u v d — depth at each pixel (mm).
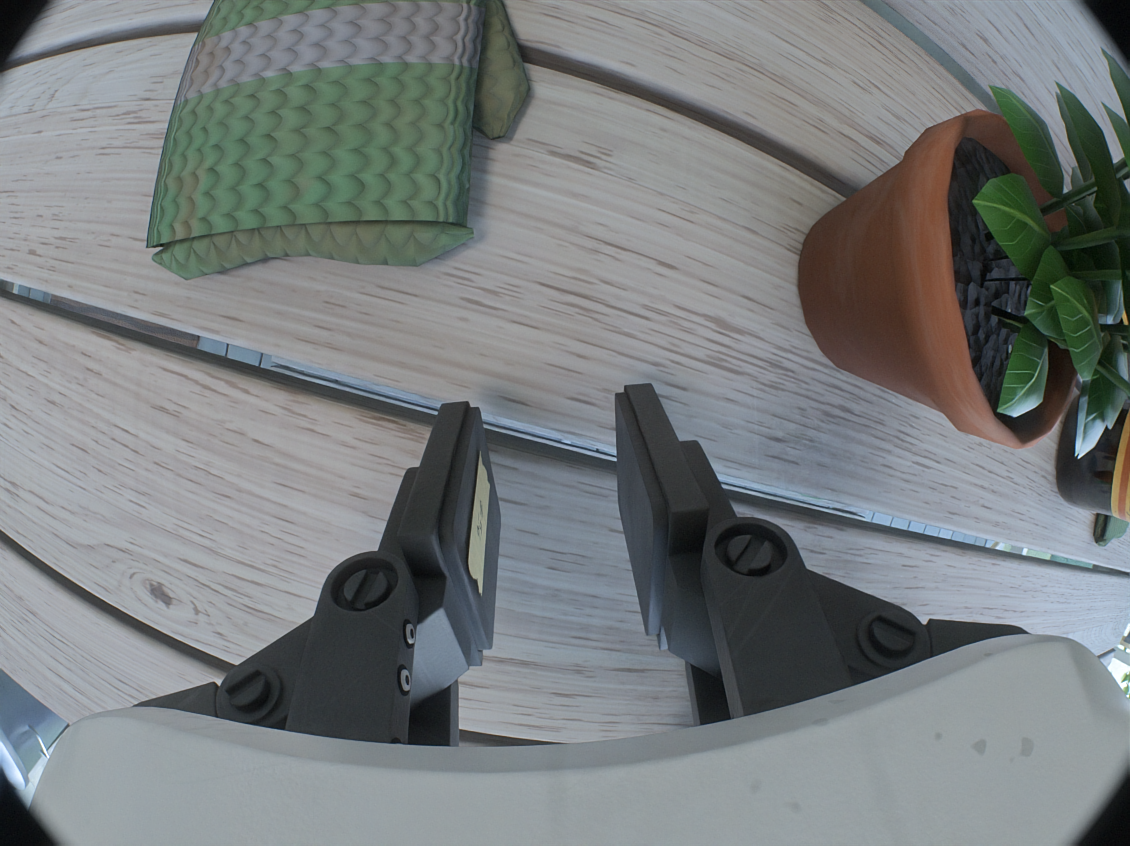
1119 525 165
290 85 78
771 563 55
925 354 69
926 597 145
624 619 124
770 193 113
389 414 110
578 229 108
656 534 63
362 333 104
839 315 98
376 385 675
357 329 103
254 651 110
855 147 115
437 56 83
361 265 101
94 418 93
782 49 107
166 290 93
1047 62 79
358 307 103
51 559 94
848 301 92
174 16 77
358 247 89
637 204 109
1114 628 237
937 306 62
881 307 80
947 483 138
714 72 106
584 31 100
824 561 132
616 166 107
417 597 58
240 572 106
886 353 85
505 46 91
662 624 71
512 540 116
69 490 93
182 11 77
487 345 109
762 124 110
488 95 92
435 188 89
